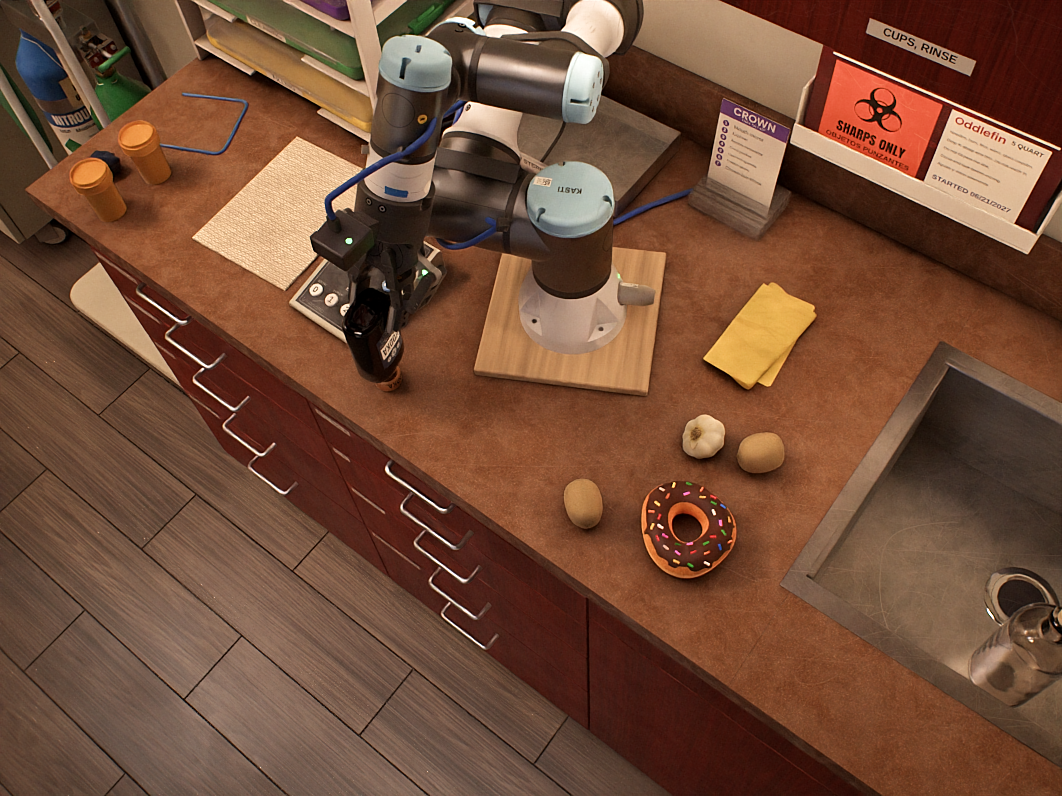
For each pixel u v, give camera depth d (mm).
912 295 1201
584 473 1101
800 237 1256
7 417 2248
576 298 1110
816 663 980
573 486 1044
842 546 1207
